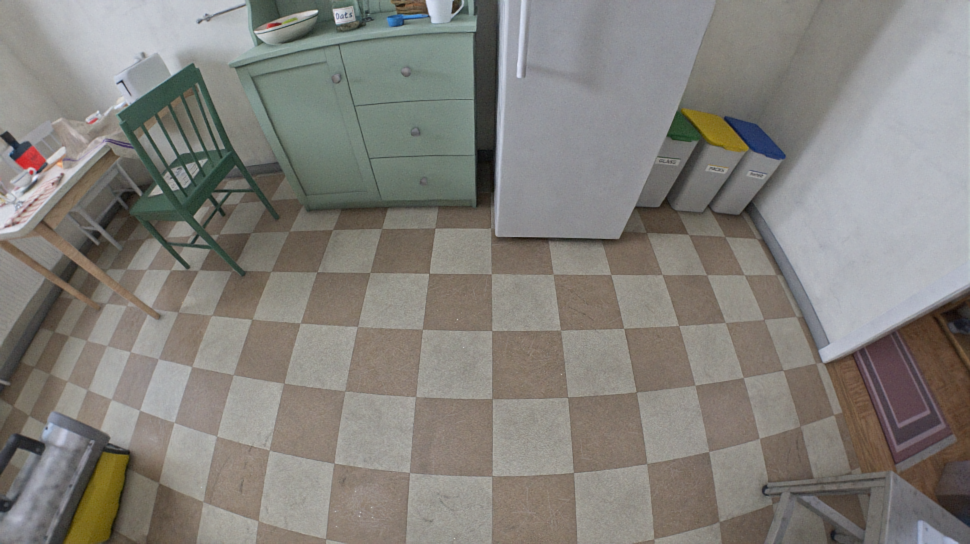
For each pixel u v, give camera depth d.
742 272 1.263
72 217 1.203
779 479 0.724
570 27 0.645
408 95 1.006
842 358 0.955
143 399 0.887
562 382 1.009
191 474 0.754
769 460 0.771
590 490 0.798
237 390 0.960
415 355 1.071
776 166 1.171
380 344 1.093
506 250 1.340
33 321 0.988
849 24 0.654
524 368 1.042
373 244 1.367
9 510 0.313
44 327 1.027
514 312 1.168
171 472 0.743
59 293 1.175
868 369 0.897
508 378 1.022
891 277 0.668
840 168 0.870
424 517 0.761
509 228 1.281
